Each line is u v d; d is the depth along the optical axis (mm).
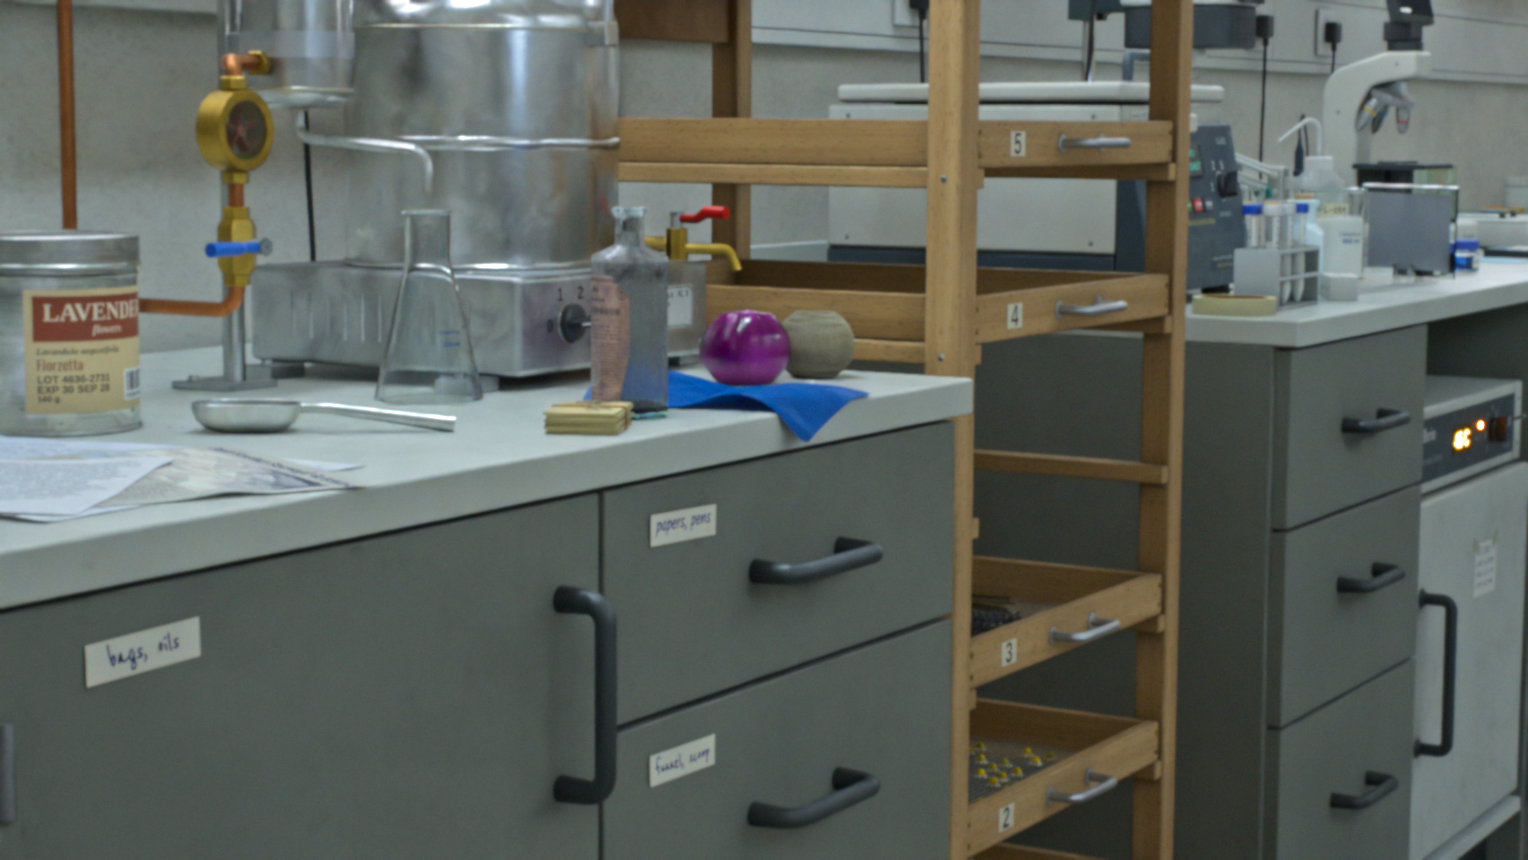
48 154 2341
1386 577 3160
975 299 2332
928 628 2228
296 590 1535
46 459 1654
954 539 2330
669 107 3187
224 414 1807
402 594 1619
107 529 1395
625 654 1835
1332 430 3086
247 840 1513
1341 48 5102
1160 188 2719
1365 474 3199
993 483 3143
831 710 2093
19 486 1523
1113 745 2672
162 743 1449
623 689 1836
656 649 1868
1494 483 3748
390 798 1622
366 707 1597
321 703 1561
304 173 2631
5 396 1792
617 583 1821
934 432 2215
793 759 2046
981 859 2878
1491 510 3744
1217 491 2999
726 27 2959
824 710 2083
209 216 2520
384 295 2159
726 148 2455
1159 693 2771
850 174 2372
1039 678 3136
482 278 2108
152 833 1446
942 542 2240
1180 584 3033
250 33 2026
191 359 2372
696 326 2317
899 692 2190
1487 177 6156
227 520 1467
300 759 1548
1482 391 3731
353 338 2180
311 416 1927
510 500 1691
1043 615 2517
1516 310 3917
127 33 2414
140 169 2438
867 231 3240
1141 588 2709
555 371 2144
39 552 1349
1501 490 3781
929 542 2220
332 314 2189
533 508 1731
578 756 1794
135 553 1407
